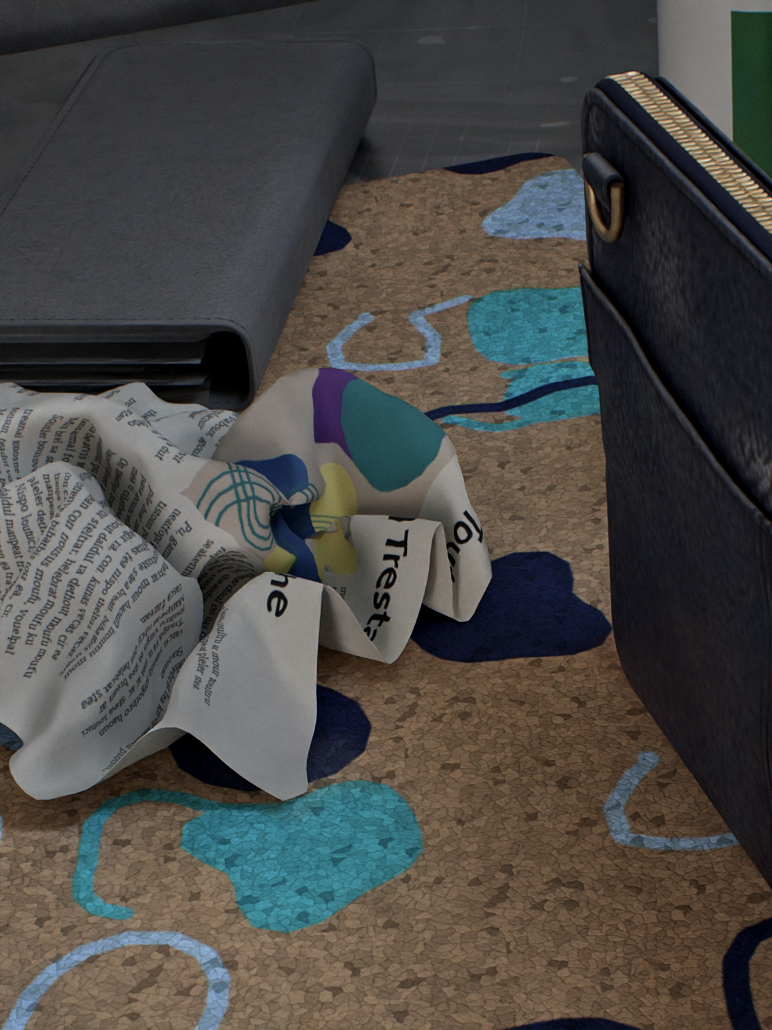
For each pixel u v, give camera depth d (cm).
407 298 75.4
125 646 56.7
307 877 54.7
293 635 58.6
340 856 55.2
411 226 79.2
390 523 61.2
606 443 55.3
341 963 52.5
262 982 52.2
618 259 53.0
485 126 85.4
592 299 54.1
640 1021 50.5
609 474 56.0
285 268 73.2
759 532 46.8
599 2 93.4
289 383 62.2
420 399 70.6
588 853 54.7
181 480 58.7
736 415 47.5
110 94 82.1
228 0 95.9
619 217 51.1
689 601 51.9
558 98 86.8
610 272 53.4
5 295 71.4
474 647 61.0
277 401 61.6
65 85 90.7
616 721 58.3
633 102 51.0
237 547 59.0
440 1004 51.3
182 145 78.6
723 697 51.4
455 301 75.1
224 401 70.8
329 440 63.2
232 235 73.4
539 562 63.8
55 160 78.4
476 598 61.5
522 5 93.7
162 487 58.7
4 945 53.6
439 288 75.8
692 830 55.1
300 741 58.0
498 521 65.4
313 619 58.2
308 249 75.9
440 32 92.2
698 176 48.3
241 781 57.5
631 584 55.8
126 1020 51.6
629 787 56.4
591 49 90.0
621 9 92.7
